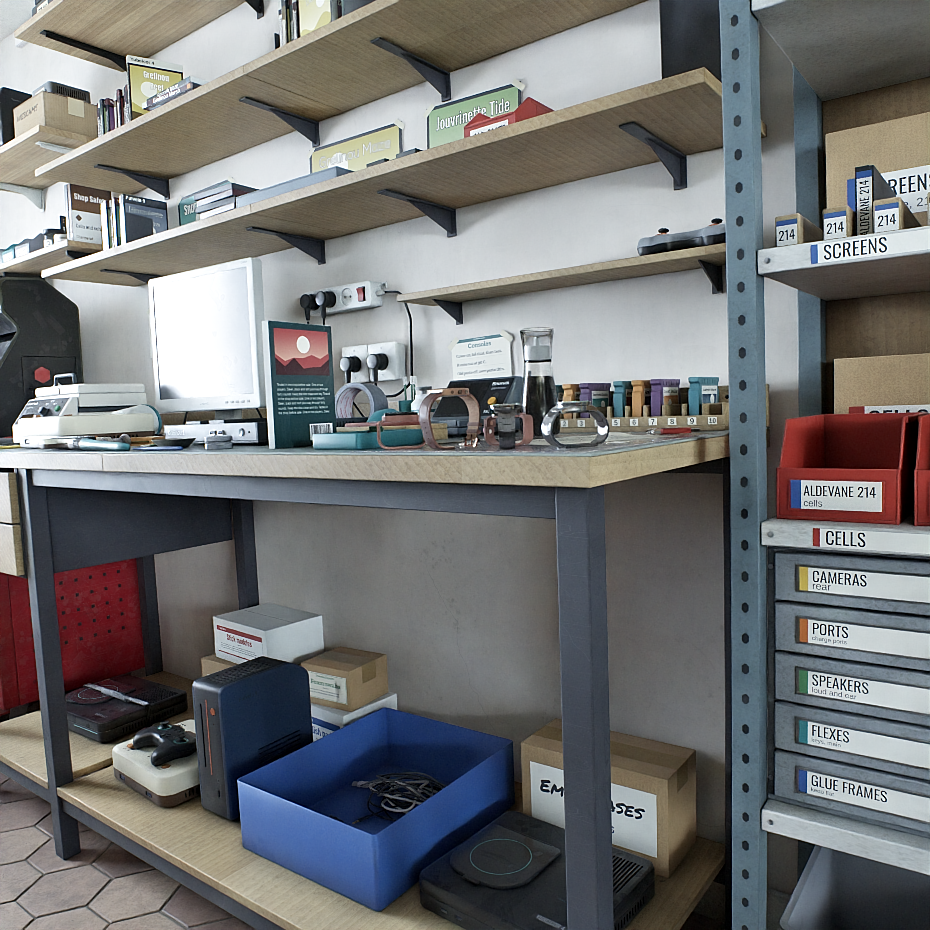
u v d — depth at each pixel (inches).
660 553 55.23
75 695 79.95
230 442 48.92
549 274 53.21
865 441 42.61
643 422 49.04
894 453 41.77
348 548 74.54
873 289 41.62
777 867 51.99
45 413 77.50
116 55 86.21
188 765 62.03
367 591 73.55
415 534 69.28
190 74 83.30
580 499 31.57
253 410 79.44
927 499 32.86
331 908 47.37
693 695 54.64
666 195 52.64
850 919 46.74
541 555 61.34
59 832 64.92
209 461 44.76
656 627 55.94
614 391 54.88
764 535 35.99
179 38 83.41
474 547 65.33
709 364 51.89
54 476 59.95
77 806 62.26
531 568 62.02
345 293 69.75
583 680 32.23
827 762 35.91
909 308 43.53
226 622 71.87
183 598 92.73
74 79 98.06
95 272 82.72
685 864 50.43
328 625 77.29
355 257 70.65
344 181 55.21
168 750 62.16
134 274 84.17
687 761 51.29
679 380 51.27
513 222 60.18
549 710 62.17
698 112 43.59
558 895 44.56
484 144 47.82
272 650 68.33
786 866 51.61
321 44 56.45
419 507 37.28
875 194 34.28
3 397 89.65
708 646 53.65
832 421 43.57
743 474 36.26
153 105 70.51
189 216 85.22
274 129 73.12
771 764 37.79
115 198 83.22
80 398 77.49
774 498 50.04
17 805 74.82
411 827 49.09
